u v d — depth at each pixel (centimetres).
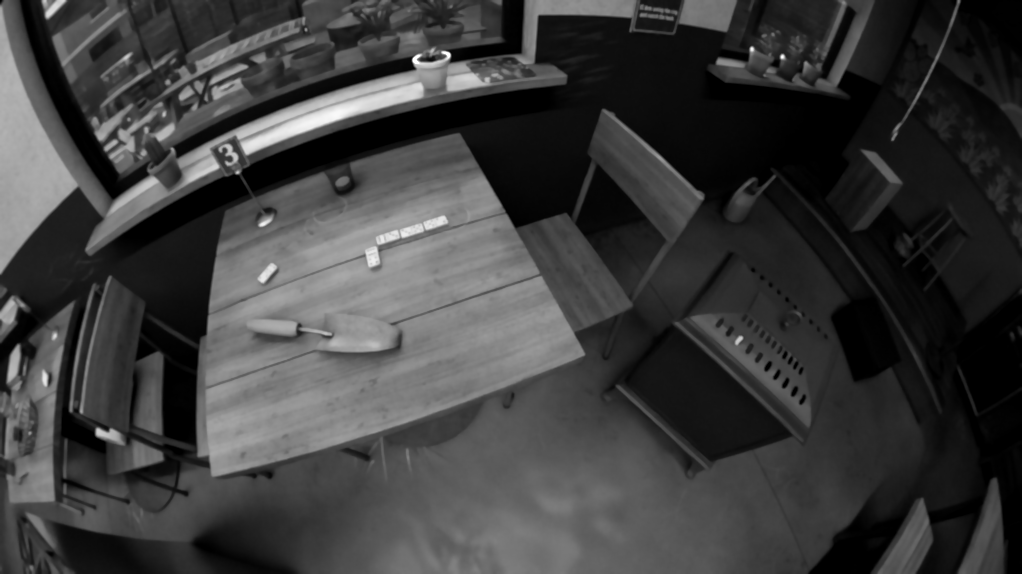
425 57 69.5
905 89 132.8
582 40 85.5
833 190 168.3
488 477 111.1
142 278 76.1
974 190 101.5
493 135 104.0
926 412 106.4
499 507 105.5
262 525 91.3
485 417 122.8
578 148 122.3
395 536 97.3
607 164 88.8
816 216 169.3
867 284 144.7
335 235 69.2
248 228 70.2
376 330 57.2
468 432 119.5
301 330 55.0
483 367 55.3
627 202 162.8
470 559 95.0
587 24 81.3
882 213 185.3
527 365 55.8
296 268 64.2
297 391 50.8
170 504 85.0
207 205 75.1
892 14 88.6
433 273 64.7
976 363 100.3
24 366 33.8
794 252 176.4
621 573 92.7
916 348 118.5
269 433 46.3
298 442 46.2
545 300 62.5
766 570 87.1
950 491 80.8
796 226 187.0
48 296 47.9
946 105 100.5
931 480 90.2
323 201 74.9
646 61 98.3
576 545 98.7
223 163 55.6
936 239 151.9
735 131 146.8
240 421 46.6
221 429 45.2
